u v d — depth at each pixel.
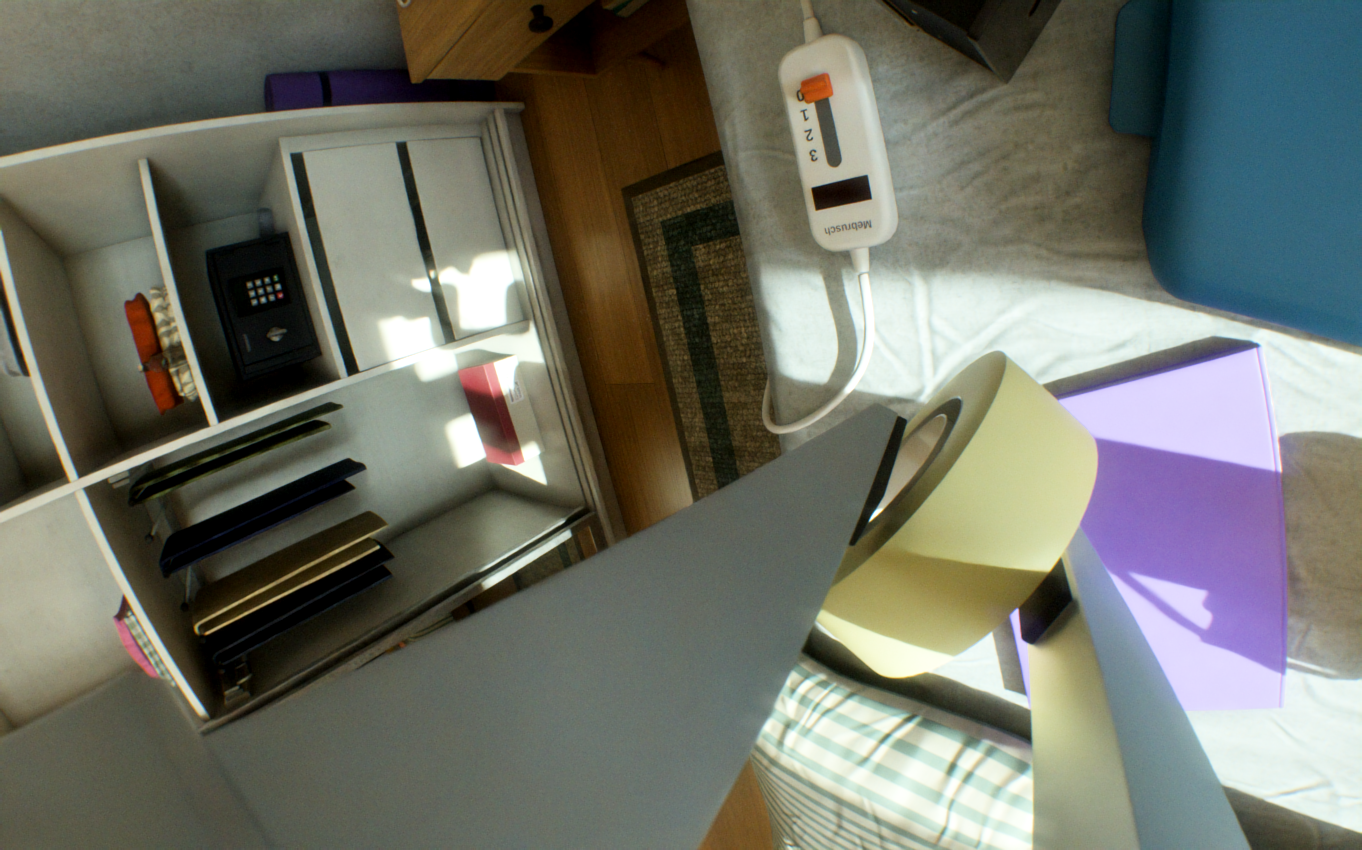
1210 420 0.192
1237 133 0.125
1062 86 0.197
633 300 1.246
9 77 0.522
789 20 0.274
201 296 1.207
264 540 1.356
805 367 0.361
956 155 0.246
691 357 1.180
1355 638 0.156
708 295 1.088
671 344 1.207
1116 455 0.230
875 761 0.341
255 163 0.983
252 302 0.993
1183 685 0.226
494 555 1.410
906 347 0.306
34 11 0.443
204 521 1.044
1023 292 0.248
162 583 0.961
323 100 0.998
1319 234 0.116
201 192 0.993
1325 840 0.169
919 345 0.300
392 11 0.955
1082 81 0.190
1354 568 0.154
